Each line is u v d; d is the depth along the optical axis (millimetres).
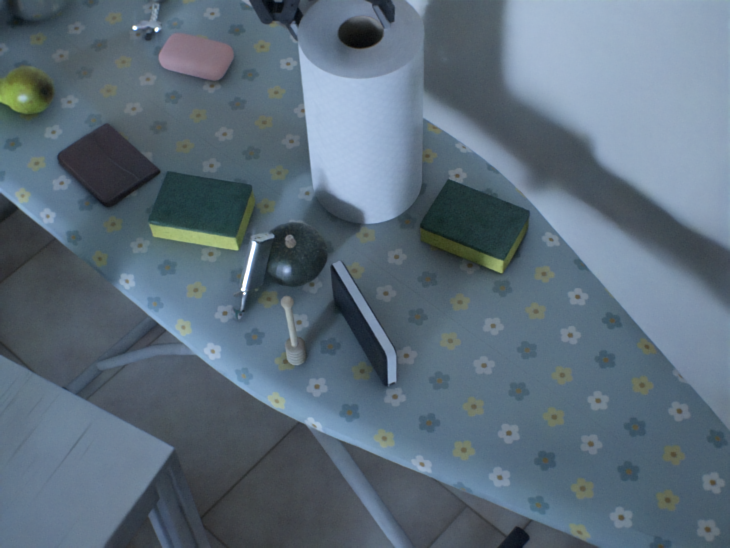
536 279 1283
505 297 1271
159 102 1438
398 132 1219
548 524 1147
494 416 1193
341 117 1189
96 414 1294
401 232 1322
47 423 1289
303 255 1251
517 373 1220
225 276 1295
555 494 1146
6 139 1412
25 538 1217
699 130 1248
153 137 1408
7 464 1264
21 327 2314
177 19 1516
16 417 1294
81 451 1270
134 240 1325
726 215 1306
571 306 1263
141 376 2247
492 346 1238
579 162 1428
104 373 2252
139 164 1377
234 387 2229
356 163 1243
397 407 1202
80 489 1246
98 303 2341
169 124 1419
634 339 1240
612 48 1258
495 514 2076
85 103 1440
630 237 1455
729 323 1429
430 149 1388
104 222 1340
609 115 1333
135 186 1360
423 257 1303
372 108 1174
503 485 1154
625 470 1157
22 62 1481
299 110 1426
